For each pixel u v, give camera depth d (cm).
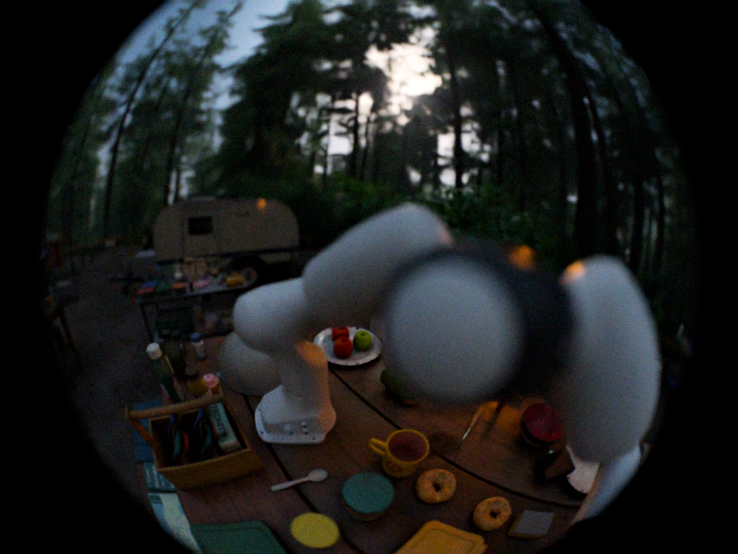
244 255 315.2
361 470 31.9
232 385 49.4
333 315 25.1
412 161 2209.1
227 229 303.9
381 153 1493.7
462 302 8.0
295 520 13.0
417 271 10.3
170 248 234.7
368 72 890.8
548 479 16.2
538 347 6.6
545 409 37.6
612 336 5.9
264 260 366.2
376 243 19.2
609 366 5.5
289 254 400.3
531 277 7.5
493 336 7.2
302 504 20.9
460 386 7.7
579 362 7.5
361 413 49.6
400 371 10.3
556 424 31.4
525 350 6.6
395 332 10.3
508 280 7.6
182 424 24.2
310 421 38.4
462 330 7.7
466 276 8.4
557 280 7.8
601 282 7.6
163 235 221.5
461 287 8.3
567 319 7.2
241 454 23.1
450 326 8.0
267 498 19.8
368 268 19.6
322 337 83.2
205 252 283.2
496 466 28.7
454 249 9.6
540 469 21.1
